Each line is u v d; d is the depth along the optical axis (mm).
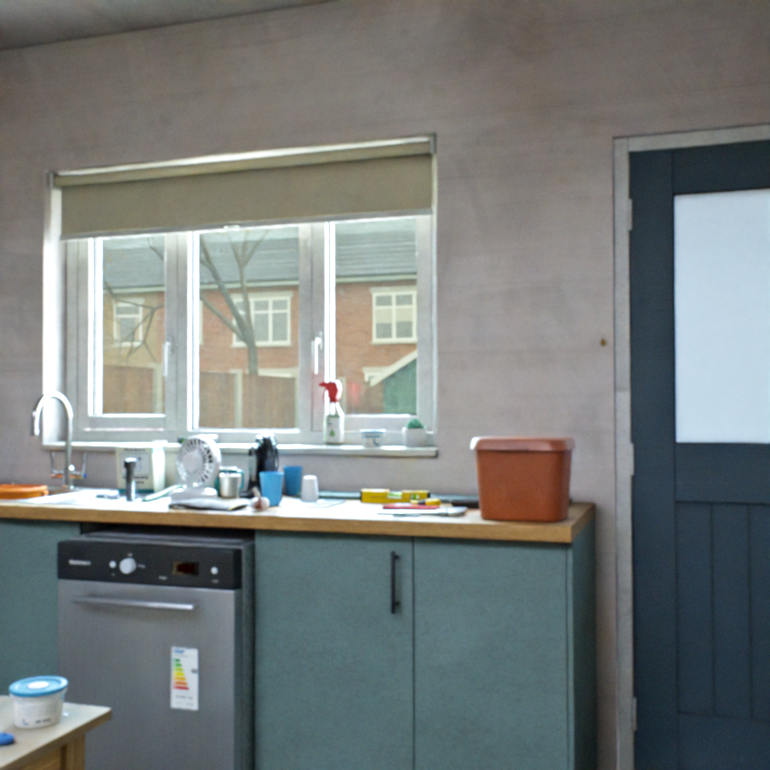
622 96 2961
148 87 3524
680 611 2909
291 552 2669
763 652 2830
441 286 3141
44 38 3619
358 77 3251
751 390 2853
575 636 2455
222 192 3479
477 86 3114
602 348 2966
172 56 3493
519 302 3055
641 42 2946
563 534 2383
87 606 2750
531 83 3055
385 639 2573
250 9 3354
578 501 2982
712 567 2879
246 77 3392
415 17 3188
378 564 2584
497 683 2471
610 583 2945
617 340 2971
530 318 3042
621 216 2975
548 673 2428
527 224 3051
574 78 3011
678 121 2905
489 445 2501
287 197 3393
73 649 2763
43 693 1452
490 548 2484
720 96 2867
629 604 2945
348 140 3259
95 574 2738
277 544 2684
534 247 3042
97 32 3561
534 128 3050
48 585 2934
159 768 2662
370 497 2947
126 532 2909
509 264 3068
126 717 2700
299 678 2654
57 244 3738
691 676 2895
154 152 3510
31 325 3676
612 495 2948
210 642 2617
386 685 2570
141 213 3591
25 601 2961
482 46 3111
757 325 2851
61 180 3665
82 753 1523
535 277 3039
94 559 2740
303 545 2657
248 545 2679
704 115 2881
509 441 2485
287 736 2662
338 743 2612
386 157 3277
